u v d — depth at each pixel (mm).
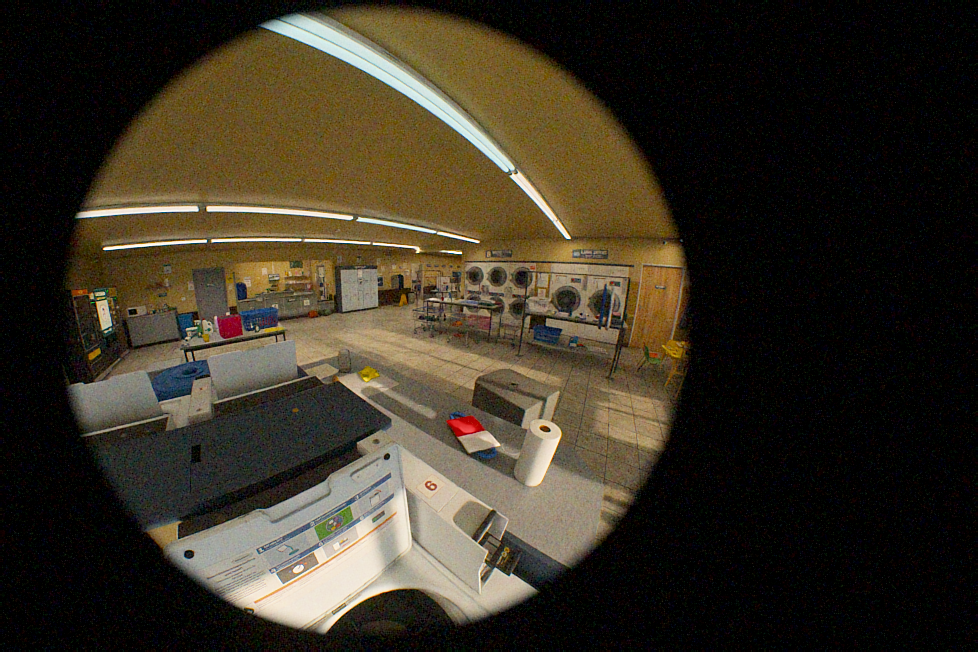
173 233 3345
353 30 544
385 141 1450
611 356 2980
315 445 642
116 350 3643
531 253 5547
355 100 989
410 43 610
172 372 1647
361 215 3726
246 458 562
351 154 1638
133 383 686
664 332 3192
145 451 504
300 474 590
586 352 3282
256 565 242
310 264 10542
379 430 746
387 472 418
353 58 638
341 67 742
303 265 10329
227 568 215
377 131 1316
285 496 469
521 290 5964
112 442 514
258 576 240
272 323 3380
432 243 7781
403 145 1506
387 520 418
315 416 792
